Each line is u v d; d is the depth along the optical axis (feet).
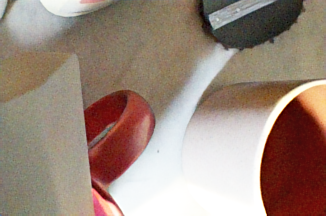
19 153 0.257
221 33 0.856
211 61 0.859
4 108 0.237
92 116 0.717
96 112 0.712
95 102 0.708
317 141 0.817
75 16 0.778
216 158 0.681
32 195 0.278
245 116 0.649
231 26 0.867
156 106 0.822
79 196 0.366
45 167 0.283
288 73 0.917
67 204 0.329
